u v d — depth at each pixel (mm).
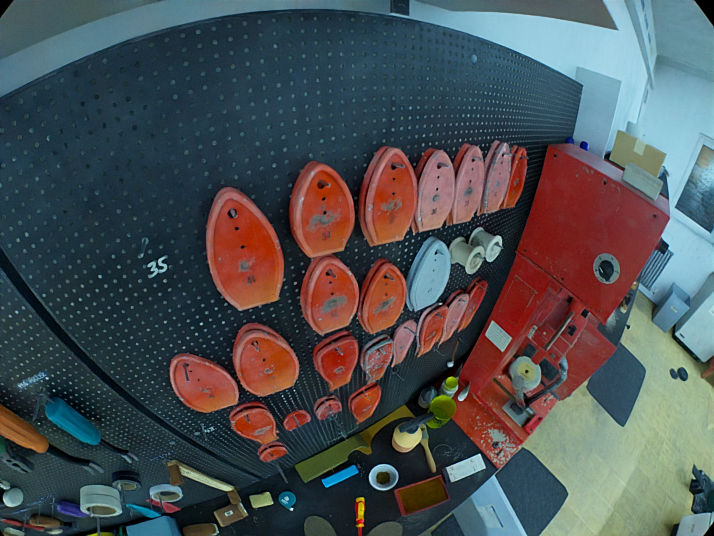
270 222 285
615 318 1220
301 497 737
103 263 195
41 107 92
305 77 211
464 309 677
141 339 263
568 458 1318
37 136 101
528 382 966
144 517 555
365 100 258
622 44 552
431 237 452
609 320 1216
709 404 1129
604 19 104
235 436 499
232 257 260
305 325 412
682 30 540
